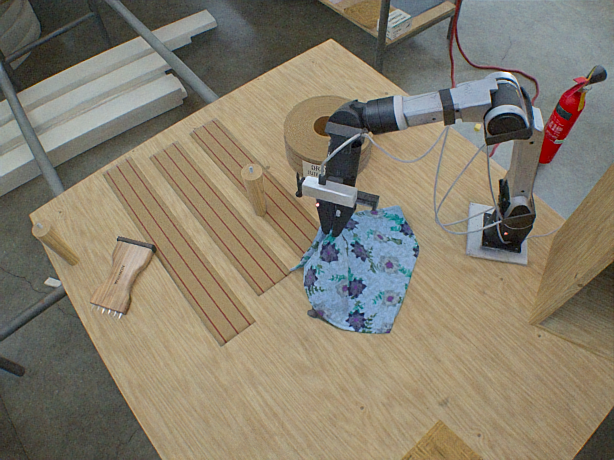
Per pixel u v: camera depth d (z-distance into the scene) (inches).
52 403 60.21
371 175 43.61
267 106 48.65
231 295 37.53
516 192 32.69
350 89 49.75
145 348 35.34
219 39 100.68
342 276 34.57
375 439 31.60
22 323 55.07
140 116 85.85
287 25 102.67
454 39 99.30
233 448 31.43
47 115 81.38
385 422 32.20
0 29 91.71
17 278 70.63
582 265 28.25
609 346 33.64
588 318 34.95
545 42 99.26
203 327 36.21
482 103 25.75
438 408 32.58
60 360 63.55
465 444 30.93
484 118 27.68
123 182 43.81
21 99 82.01
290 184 43.26
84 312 36.94
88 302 37.41
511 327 35.58
